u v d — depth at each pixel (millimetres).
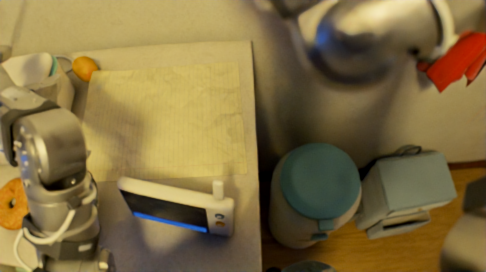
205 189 471
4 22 545
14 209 429
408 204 904
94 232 269
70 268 259
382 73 146
